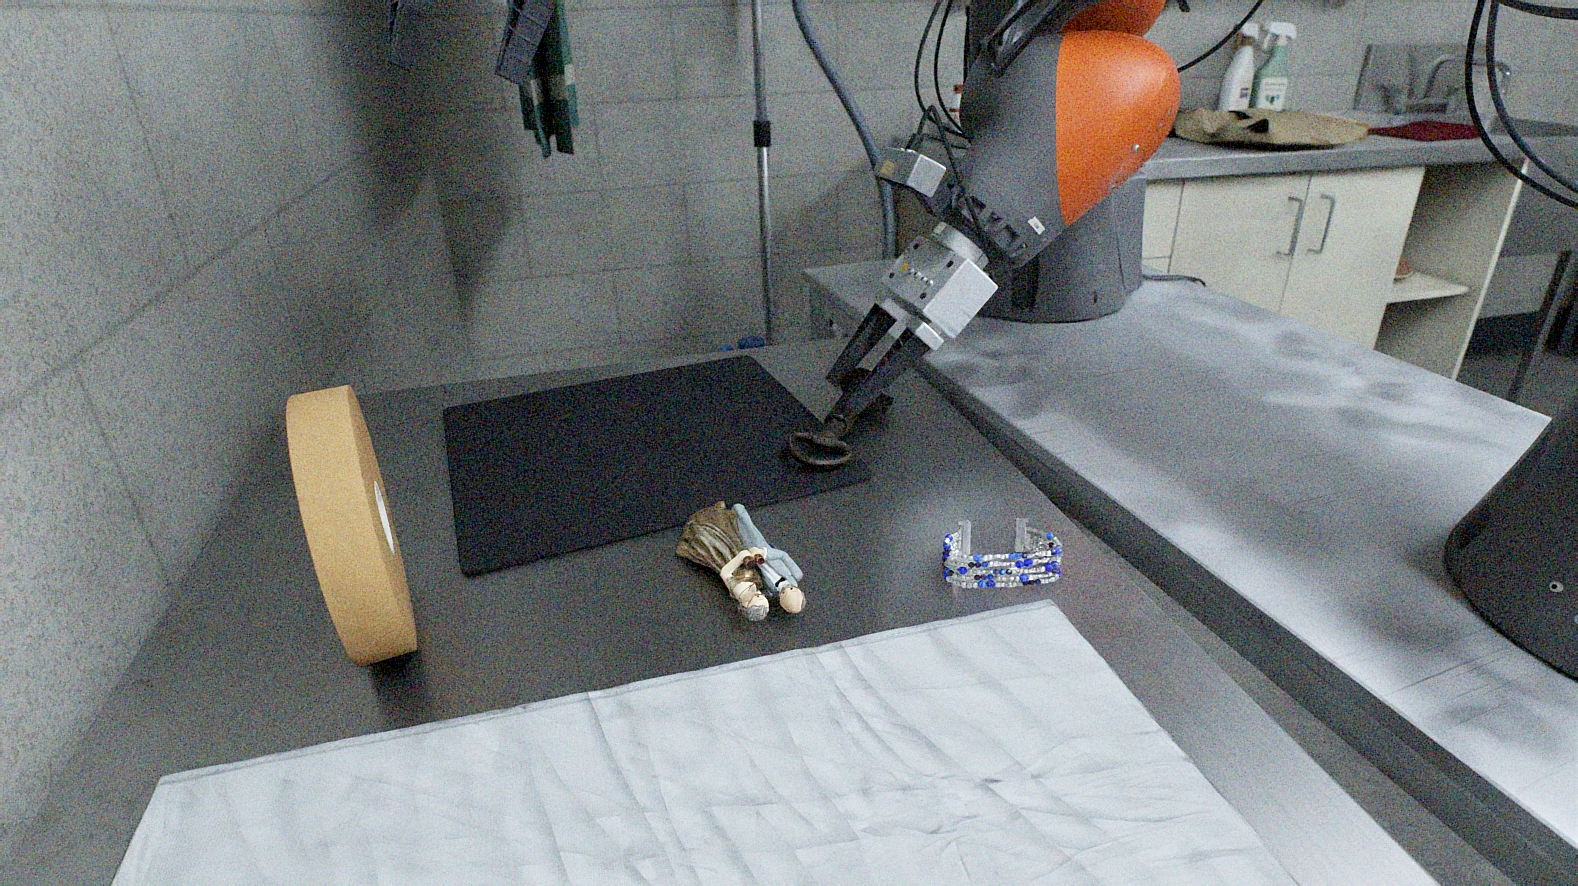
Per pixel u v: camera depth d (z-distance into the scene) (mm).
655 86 1991
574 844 367
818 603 521
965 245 691
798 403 779
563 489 648
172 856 362
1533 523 475
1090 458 686
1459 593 514
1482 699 434
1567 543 452
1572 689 437
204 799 391
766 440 713
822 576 546
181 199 678
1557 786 382
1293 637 490
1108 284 992
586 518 609
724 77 2021
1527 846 376
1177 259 1899
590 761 408
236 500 652
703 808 382
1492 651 467
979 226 661
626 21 1914
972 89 696
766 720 430
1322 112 2289
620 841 368
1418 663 461
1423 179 2301
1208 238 1895
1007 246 682
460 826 376
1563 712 423
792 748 413
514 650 489
